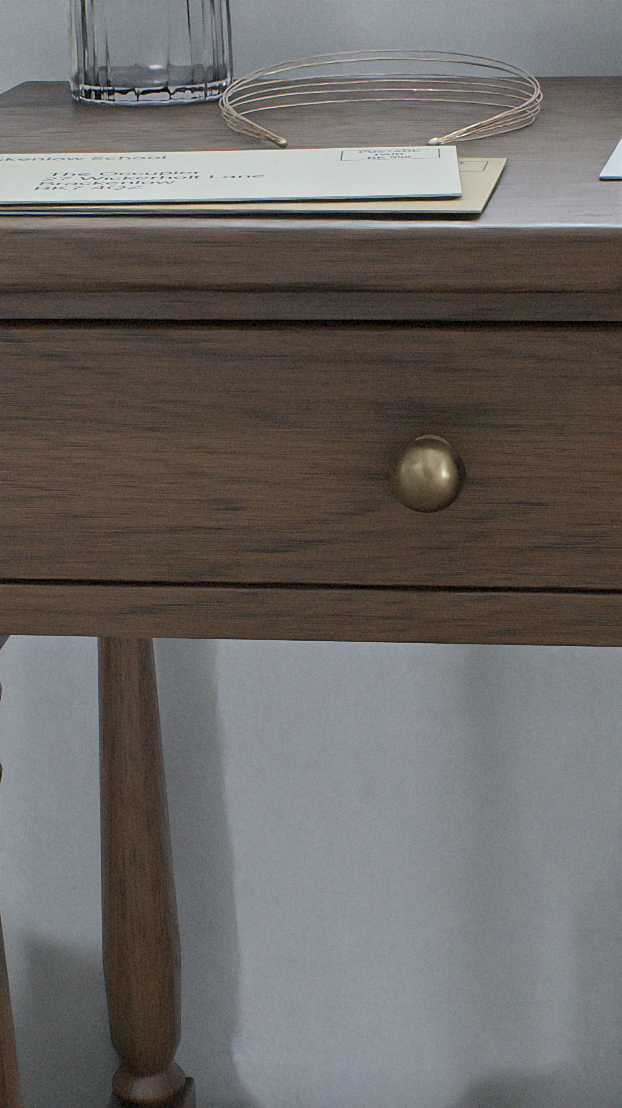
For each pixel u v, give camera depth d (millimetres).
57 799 1316
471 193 776
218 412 789
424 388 778
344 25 1149
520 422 778
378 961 1329
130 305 781
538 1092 1346
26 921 1346
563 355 768
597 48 1139
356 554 801
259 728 1287
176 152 870
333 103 1040
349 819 1300
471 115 990
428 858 1302
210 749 1295
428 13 1143
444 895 1309
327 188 781
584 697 1258
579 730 1265
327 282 747
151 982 1264
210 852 1317
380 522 796
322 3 1147
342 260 743
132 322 788
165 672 1282
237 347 780
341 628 812
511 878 1301
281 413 786
